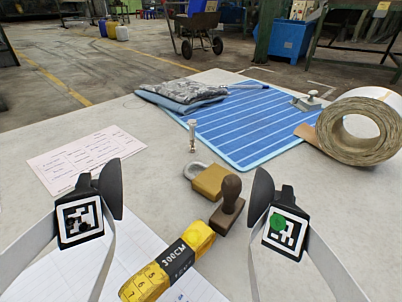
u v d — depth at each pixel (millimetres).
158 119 434
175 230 237
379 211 260
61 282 193
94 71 3048
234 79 633
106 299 183
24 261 78
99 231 106
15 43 4420
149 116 444
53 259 209
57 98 2300
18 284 191
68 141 369
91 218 103
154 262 187
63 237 96
